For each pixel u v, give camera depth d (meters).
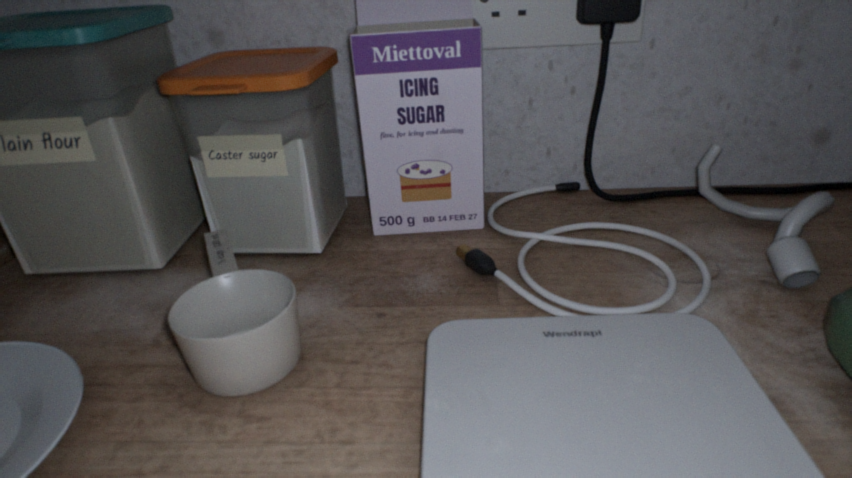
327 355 0.348
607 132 0.524
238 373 0.309
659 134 0.522
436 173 0.460
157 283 0.437
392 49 0.412
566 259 0.433
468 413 0.275
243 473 0.273
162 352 0.361
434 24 0.453
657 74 0.496
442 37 0.409
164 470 0.278
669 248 0.438
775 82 0.493
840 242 0.432
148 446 0.292
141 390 0.330
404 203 0.472
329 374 0.333
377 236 0.485
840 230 0.448
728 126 0.514
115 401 0.323
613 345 0.313
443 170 0.459
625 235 0.461
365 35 0.407
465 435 0.263
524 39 0.479
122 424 0.307
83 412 0.317
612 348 0.311
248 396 0.320
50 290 0.438
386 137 0.444
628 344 0.313
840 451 0.264
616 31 0.472
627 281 0.401
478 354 0.313
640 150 0.530
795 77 0.490
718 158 0.529
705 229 0.462
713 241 0.444
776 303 0.368
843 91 0.493
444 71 0.421
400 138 0.445
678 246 0.433
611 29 0.456
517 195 0.535
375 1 0.450
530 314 0.373
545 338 0.322
